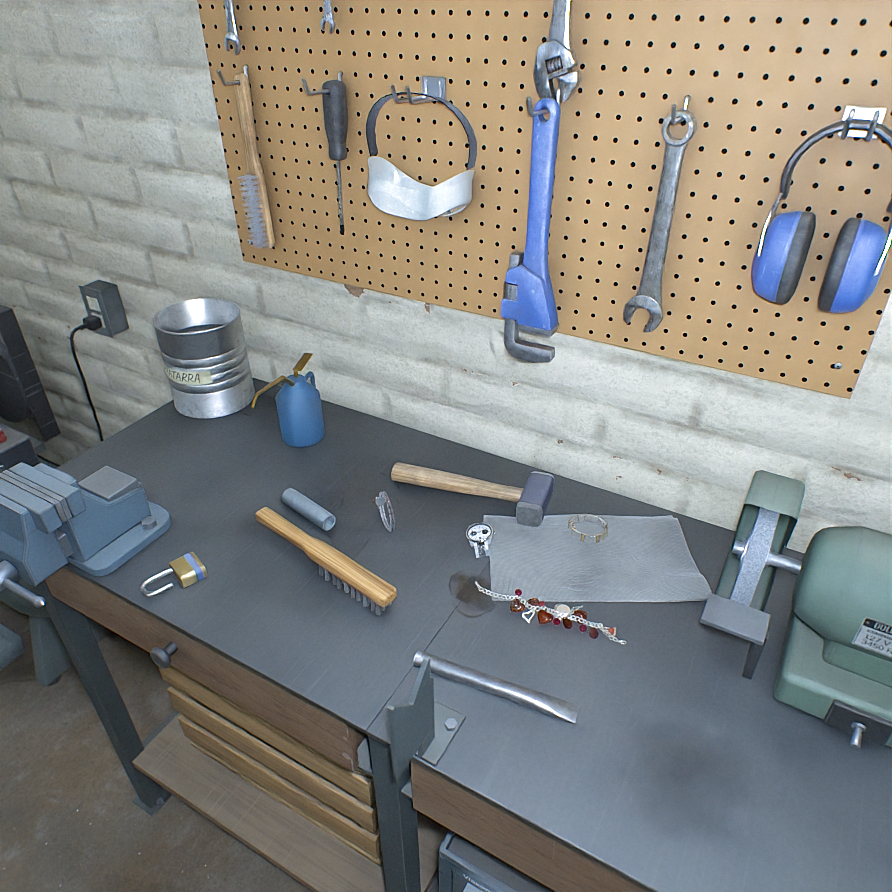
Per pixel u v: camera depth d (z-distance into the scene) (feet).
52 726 5.822
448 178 3.217
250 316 4.541
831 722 2.522
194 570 3.157
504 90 2.885
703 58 2.475
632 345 3.171
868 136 2.206
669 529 3.433
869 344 2.669
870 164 2.384
